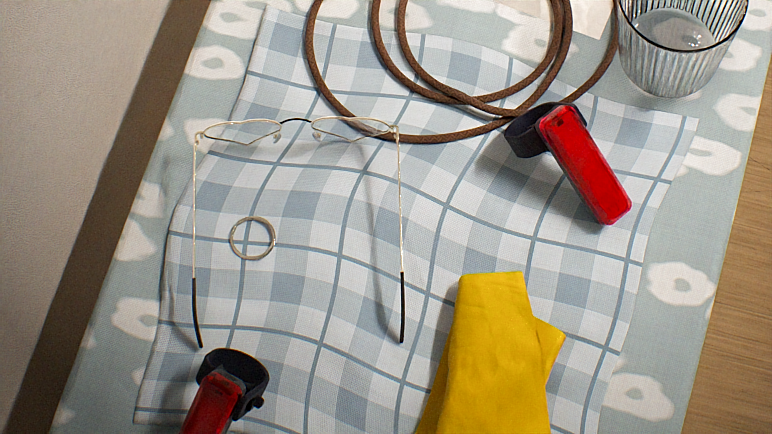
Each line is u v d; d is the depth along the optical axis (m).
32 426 1.144
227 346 1.040
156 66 1.241
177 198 1.087
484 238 1.071
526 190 1.085
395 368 1.032
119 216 1.238
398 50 1.132
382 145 1.101
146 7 1.183
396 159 1.096
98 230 1.195
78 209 1.140
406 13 1.145
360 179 1.090
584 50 1.130
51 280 1.117
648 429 1.012
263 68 1.125
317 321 1.045
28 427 1.136
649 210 1.076
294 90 1.118
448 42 1.134
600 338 1.038
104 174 1.179
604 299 1.050
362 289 1.056
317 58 1.131
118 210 1.232
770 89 2.072
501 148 1.099
